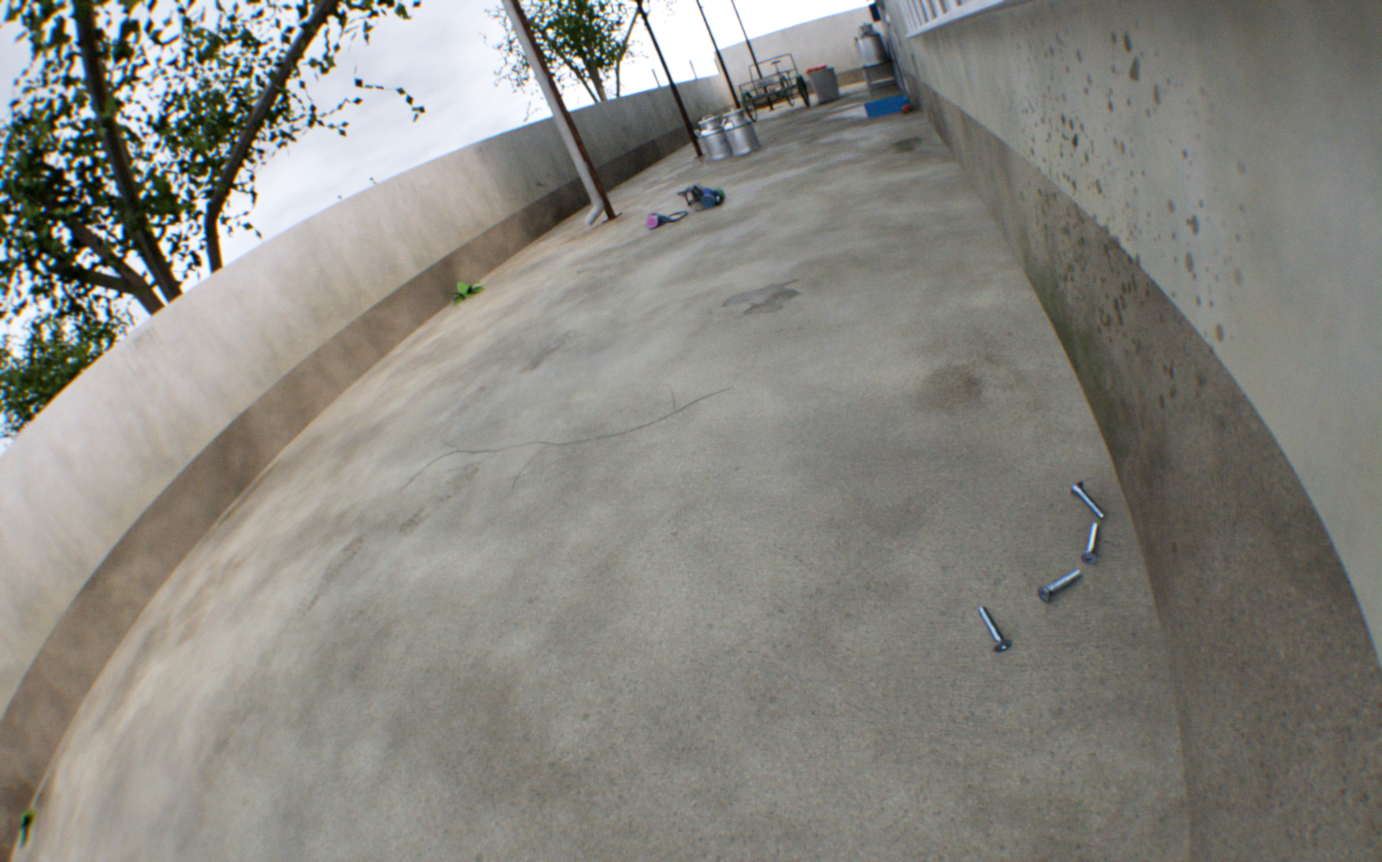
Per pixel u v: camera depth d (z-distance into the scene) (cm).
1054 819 37.9
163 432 193.1
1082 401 81.9
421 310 370.8
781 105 1038.0
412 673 85.6
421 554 117.3
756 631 71.8
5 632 85.8
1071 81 52.1
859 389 109.1
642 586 86.3
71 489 138.8
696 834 50.6
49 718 95.4
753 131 477.1
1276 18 12.7
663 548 92.0
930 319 121.4
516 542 108.1
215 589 149.2
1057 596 57.9
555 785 60.6
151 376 187.2
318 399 289.0
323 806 63.7
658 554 91.2
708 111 964.4
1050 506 68.9
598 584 90.1
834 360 121.6
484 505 124.9
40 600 110.8
